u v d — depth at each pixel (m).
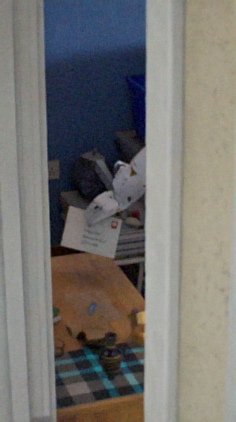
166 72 0.844
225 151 0.786
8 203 1.812
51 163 4.950
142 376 2.501
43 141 1.816
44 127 1.807
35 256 1.878
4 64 1.721
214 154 0.807
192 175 0.857
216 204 0.816
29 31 1.727
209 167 0.820
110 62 4.900
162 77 0.854
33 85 1.763
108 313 2.812
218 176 0.805
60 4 4.721
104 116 4.988
